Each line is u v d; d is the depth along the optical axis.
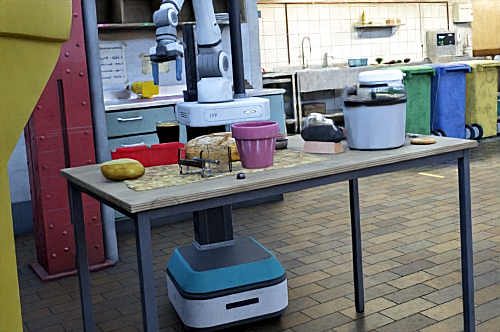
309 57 9.812
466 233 2.208
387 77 2.110
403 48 10.892
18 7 0.654
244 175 1.749
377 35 10.555
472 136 7.294
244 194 1.708
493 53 14.101
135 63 4.845
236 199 1.695
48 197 3.429
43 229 3.451
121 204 1.570
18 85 0.676
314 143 2.117
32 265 3.650
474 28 13.759
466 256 2.217
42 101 3.396
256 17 5.415
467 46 11.603
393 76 2.113
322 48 9.941
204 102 2.671
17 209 4.411
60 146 3.458
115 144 4.177
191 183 1.722
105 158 3.647
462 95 7.270
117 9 4.535
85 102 3.520
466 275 2.226
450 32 11.178
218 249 2.899
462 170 2.191
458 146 2.135
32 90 0.704
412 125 6.860
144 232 1.555
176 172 1.898
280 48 9.511
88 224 3.562
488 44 14.036
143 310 1.578
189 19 5.064
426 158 2.083
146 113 4.285
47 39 0.730
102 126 3.628
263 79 9.308
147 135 4.296
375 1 10.458
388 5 10.659
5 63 0.653
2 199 0.668
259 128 1.841
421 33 11.091
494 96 7.597
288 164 1.919
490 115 7.572
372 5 10.465
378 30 10.562
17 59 0.676
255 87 5.441
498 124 7.676
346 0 10.161
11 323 0.673
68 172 2.015
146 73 4.897
